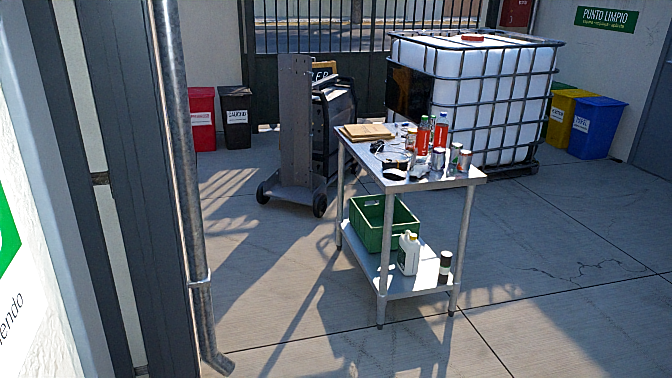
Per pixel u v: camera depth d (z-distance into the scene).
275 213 3.499
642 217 3.578
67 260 0.399
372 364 2.171
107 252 1.507
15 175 0.340
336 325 2.405
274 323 2.408
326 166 3.609
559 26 5.323
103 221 1.567
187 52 4.803
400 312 2.509
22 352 0.282
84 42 1.233
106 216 1.563
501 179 4.152
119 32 1.241
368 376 2.106
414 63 3.871
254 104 5.044
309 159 3.498
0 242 0.271
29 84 0.352
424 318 2.470
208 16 4.715
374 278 2.416
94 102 1.406
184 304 1.651
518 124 3.945
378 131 2.579
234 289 2.657
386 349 2.260
